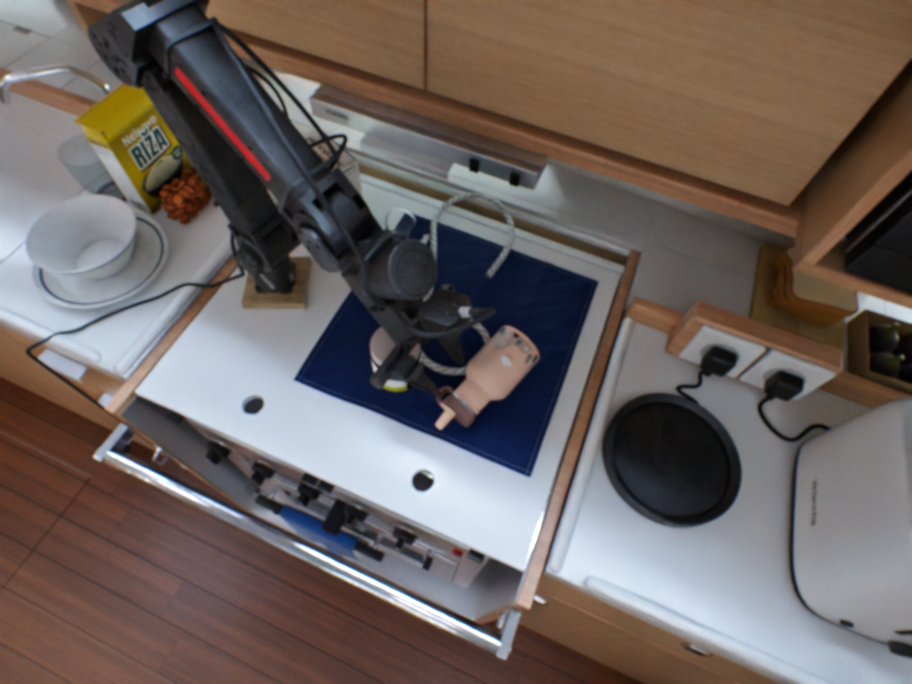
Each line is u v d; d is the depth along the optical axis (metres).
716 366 0.722
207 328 0.782
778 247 0.899
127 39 0.462
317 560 0.673
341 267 0.556
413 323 0.607
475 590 1.186
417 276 0.540
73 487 1.520
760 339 0.700
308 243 0.554
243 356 0.762
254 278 0.779
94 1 0.863
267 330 0.786
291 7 0.735
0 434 1.586
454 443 0.712
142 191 0.844
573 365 0.784
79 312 0.783
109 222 0.827
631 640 0.829
